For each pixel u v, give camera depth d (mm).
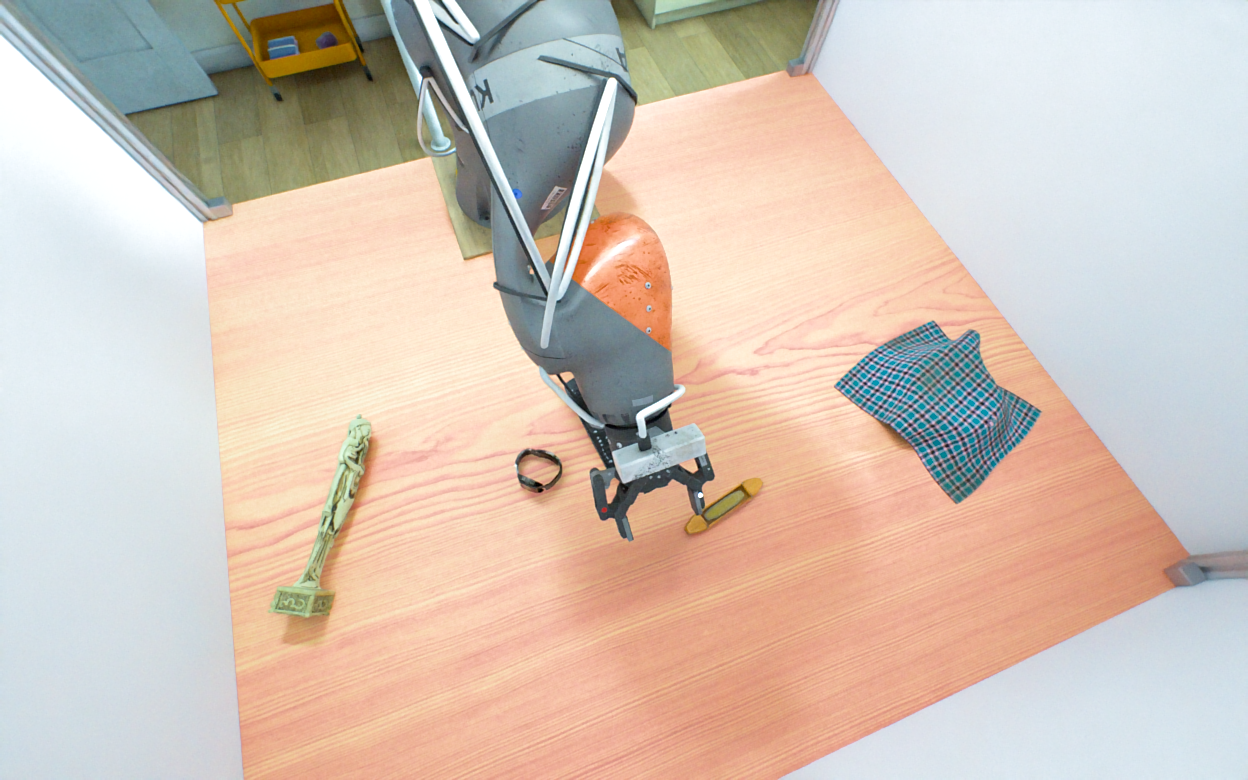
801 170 1107
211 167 2214
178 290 872
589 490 821
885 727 697
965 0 845
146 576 622
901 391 860
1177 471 776
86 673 516
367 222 1030
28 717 455
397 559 774
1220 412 703
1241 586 692
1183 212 672
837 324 953
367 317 942
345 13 2365
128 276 765
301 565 768
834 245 1027
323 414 865
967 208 964
